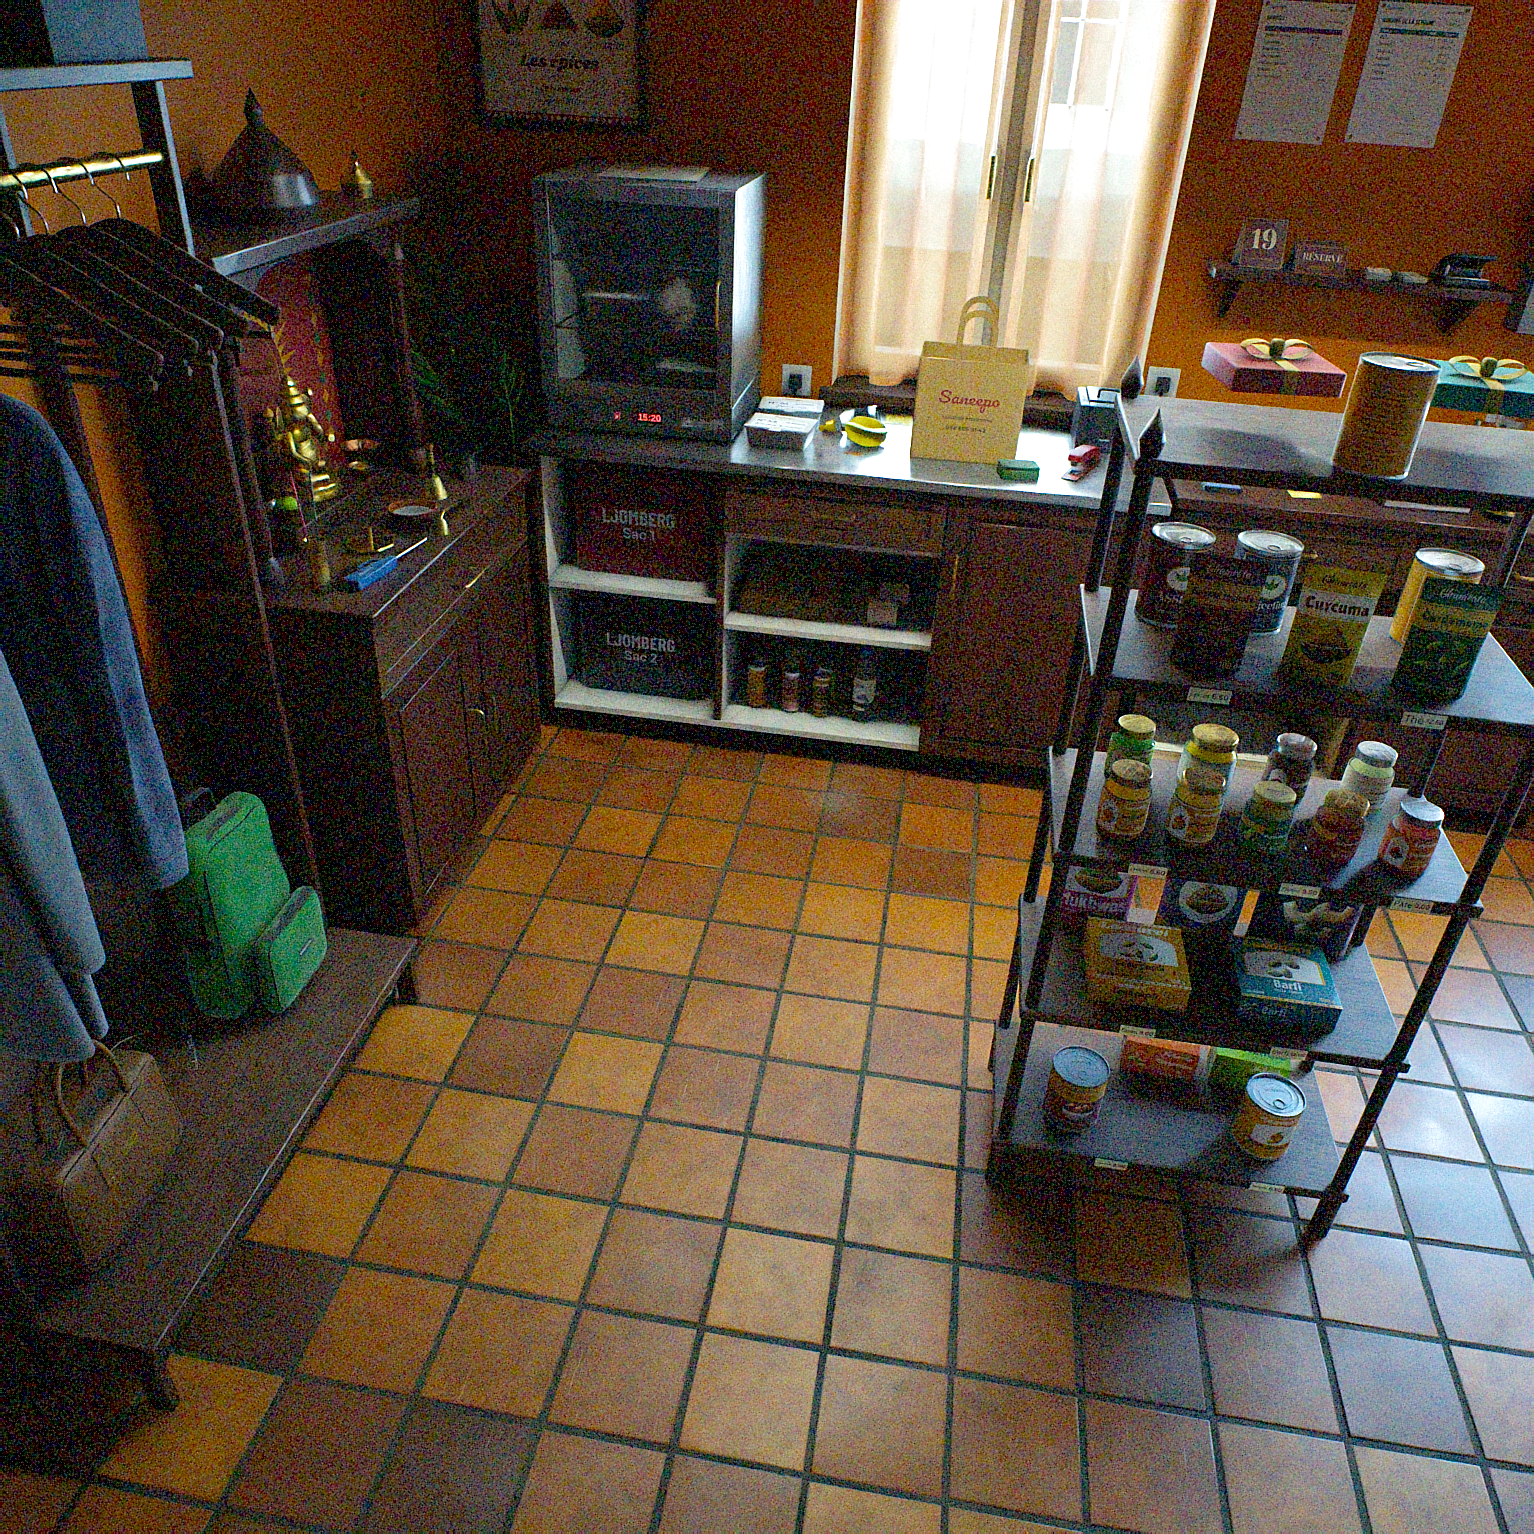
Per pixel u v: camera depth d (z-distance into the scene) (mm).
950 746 3292
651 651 3420
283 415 2446
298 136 2540
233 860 2112
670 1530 1673
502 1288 1983
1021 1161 2250
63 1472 1699
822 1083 2395
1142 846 1813
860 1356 1909
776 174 3135
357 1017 2263
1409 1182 2242
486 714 2869
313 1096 2096
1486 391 1445
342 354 2750
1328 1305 2016
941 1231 2113
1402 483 1434
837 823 3165
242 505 1982
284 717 2199
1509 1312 2017
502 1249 2043
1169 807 1821
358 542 2453
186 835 2065
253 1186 1932
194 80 2183
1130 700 3282
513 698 3041
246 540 2006
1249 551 1709
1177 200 3015
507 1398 1823
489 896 2847
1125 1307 1999
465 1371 1856
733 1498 1713
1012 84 3048
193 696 2372
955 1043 2504
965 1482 1746
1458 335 3067
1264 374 1472
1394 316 3069
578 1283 1995
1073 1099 2119
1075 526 2911
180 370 1514
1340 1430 1834
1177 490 2923
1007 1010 2348
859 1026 2533
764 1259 2050
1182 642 1647
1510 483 1455
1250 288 3091
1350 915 2039
